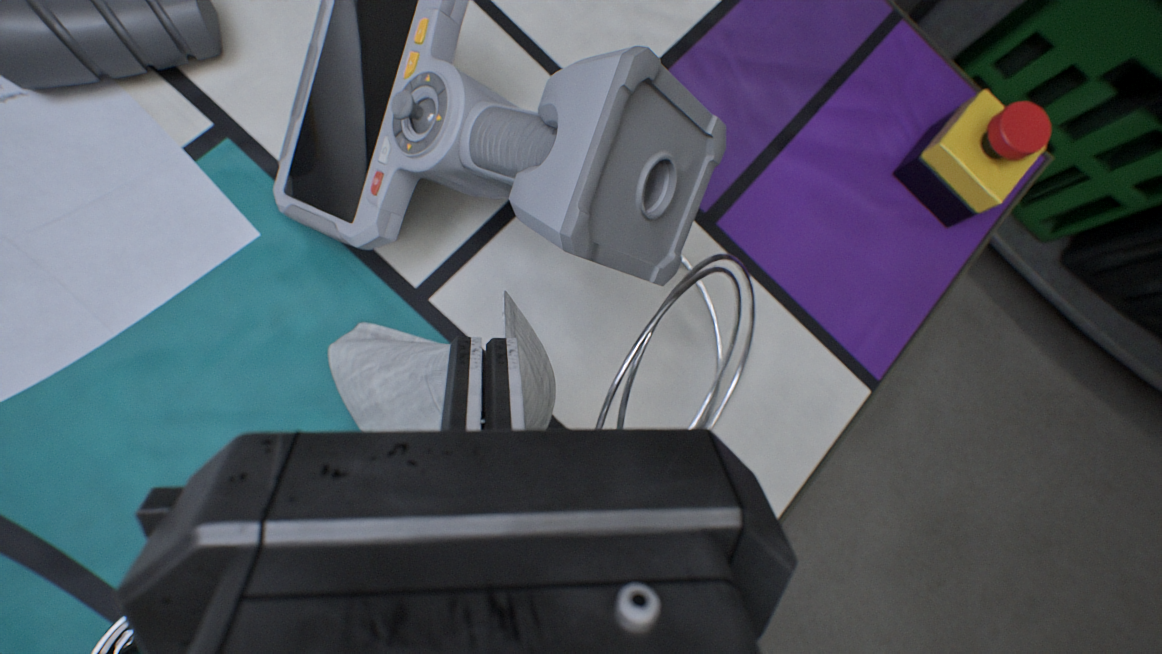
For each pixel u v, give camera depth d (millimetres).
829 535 1267
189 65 410
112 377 372
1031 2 1118
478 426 137
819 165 505
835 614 1243
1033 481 1394
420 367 242
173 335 382
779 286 479
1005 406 1410
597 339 441
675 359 451
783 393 466
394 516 99
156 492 114
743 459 450
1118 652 1362
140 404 373
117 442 367
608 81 229
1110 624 1370
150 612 101
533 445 116
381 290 414
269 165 411
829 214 499
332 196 367
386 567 94
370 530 98
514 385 154
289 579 91
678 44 494
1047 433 1423
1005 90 1099
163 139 399
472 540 100
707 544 104
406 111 313
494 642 86
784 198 493
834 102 518
